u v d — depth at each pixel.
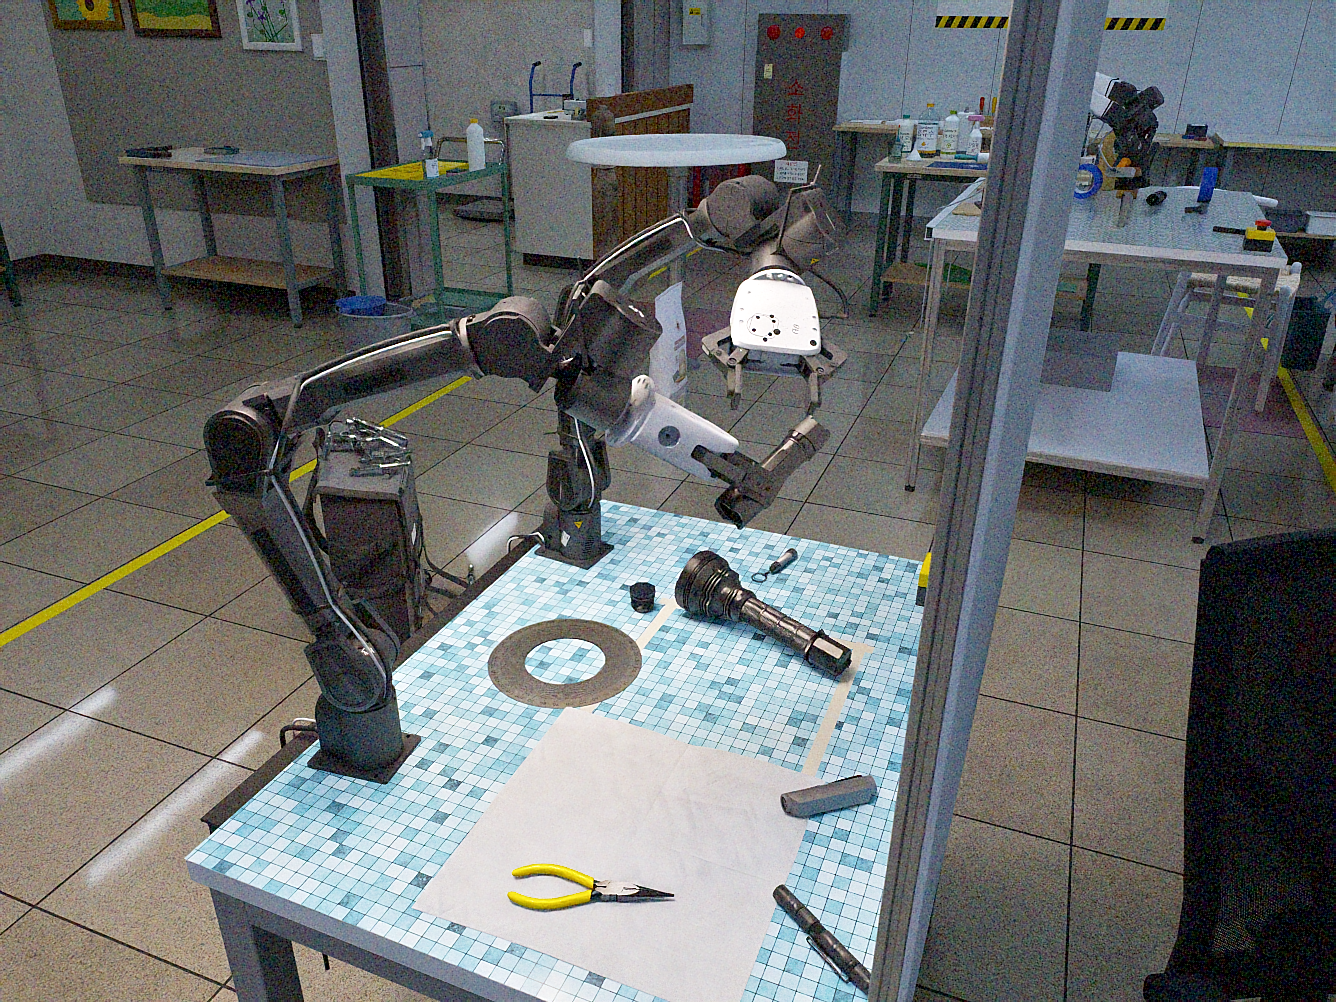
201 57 5.279
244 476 0.934
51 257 6.299
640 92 6.490
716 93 7.936
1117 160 3.321
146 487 3.437
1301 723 0.986
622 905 0.944
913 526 3.227
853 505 3.361
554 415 4.091
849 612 1.415
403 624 2.422
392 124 4.918
